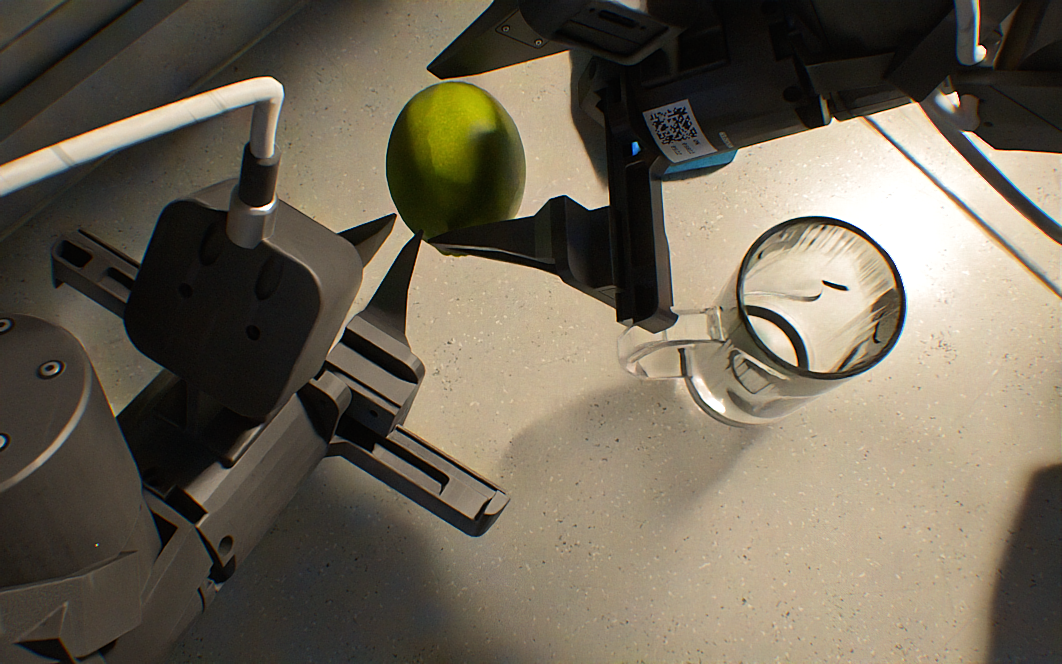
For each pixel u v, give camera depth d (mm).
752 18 328
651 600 547
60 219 595
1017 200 329
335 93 619
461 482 339
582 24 295
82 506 227
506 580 548
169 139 609
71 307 582
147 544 262
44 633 220
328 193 603
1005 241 604
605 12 292
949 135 305
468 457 565
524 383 576
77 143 193
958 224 606
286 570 547
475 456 565
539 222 364
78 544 229
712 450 568
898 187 611
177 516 275
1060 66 276
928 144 618
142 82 579
